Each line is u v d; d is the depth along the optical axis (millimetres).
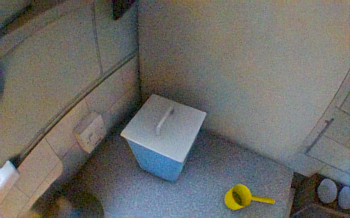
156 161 471
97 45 448
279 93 483
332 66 358
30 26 137
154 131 456
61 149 440
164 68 618
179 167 459
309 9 313
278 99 495
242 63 484
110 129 637
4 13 122
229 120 629
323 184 1173
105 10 412
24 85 286
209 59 524
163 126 468
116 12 431
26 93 297
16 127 291
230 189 512
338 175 1129
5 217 255
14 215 289
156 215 481
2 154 260
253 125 594
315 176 1204
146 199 511
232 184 562
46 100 357
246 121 598
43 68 320
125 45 550
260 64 461
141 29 559
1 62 215
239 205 465
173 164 441
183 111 506
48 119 379
